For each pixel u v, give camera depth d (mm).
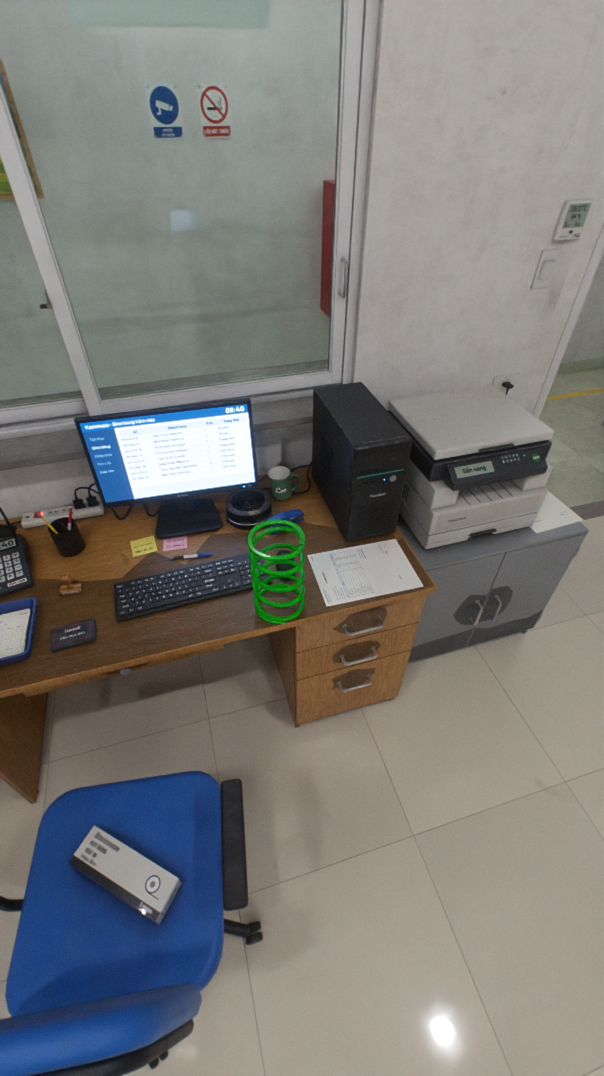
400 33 1115
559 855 1515
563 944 1356
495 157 1346
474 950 1348
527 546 1630
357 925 1390
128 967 978
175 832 1158
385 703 1900
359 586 1369
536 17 1166
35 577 1405
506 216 1464
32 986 958
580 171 1437
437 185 1352
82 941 1009
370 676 1664
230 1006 1268
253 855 1521
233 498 1591
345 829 1573
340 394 1480
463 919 1399
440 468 1441
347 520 1442
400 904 1426
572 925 1387
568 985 1293
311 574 1406
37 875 1096
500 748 1766
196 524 1551
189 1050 1209
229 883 925
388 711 1875
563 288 1686
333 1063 1192
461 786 1669
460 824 1582
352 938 1369
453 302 1603
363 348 1622
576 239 1578
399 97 1195
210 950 997
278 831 1570
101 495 1449
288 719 1854
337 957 1339
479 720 1846
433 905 1423
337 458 1416
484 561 1616
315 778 1692
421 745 1776
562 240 1566
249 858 1515
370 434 1303
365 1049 1209
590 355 4117
